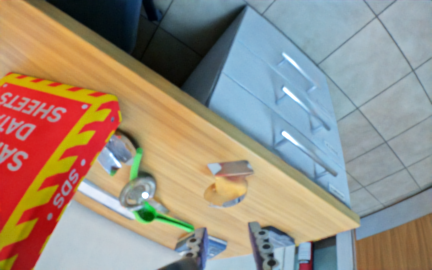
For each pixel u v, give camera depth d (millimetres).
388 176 1363
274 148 431
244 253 725
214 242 646
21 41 288
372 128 1133
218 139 353
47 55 300
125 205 450
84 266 671
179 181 467
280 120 496
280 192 420
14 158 233
